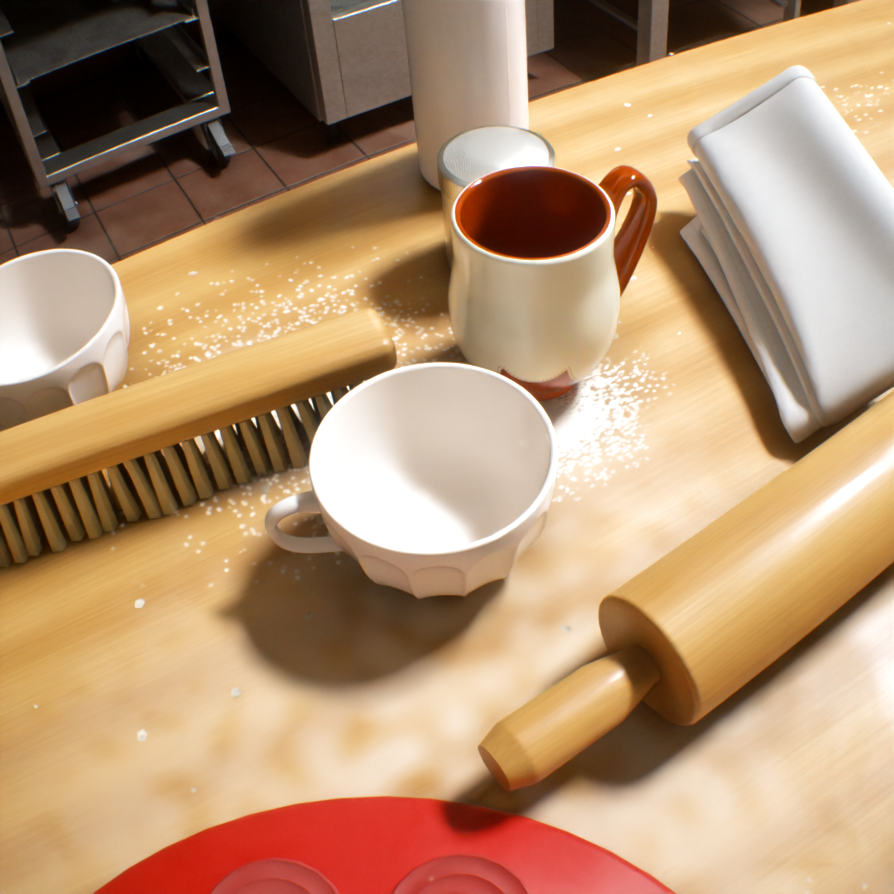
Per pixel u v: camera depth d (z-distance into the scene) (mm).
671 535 562
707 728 488
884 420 512
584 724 446
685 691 451
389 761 492
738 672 455
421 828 456
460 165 641
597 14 2743
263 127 2479
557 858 442
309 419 592
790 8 2420
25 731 512
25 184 2431
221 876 447
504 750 439
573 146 797
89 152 2212
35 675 533
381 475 576
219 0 2589
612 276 570
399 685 518
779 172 635
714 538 479
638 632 465
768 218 623
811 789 461
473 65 672
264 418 580
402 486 580
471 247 541
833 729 480
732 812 459
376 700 513
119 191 2363
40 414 597
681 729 489
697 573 463
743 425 606
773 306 615
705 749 481
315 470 513
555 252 629
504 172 580
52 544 581
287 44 2252
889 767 463
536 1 2295
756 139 653
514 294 546
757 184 638
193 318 702
